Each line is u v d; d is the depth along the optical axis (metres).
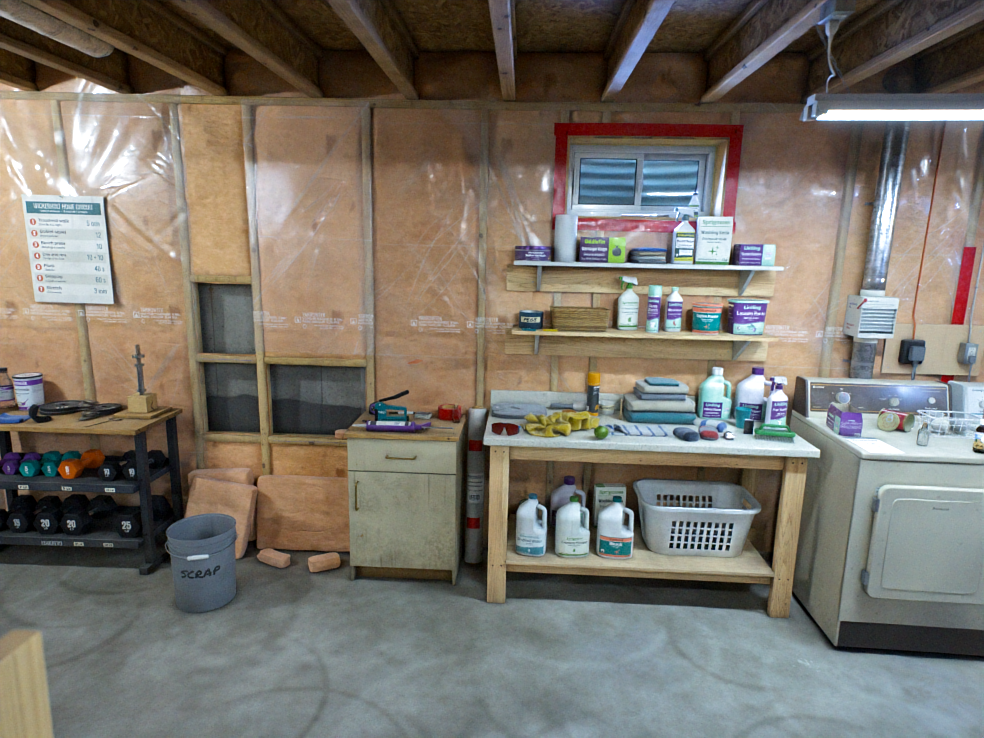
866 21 2.557
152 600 3.047
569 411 3.249
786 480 2.880
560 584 3.259
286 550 3.555
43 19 2.306
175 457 3.492
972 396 3.081
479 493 3.394
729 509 3.012
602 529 3.048
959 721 2.393
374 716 2.330
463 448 3.447
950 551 2.609
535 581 3.282
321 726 2.279
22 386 3.387
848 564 2.684
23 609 2.963
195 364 3.506
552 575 3.346
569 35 2.886
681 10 2.565
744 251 3.092
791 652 2.761
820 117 2.059
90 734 2.232
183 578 2.913
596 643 2.783
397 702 2.402
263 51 2.481
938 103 1.964
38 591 3.112
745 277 3.162
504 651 2.713
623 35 2.633
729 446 2.830
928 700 2.497
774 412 3.055
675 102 3.154
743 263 3.103
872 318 3.136
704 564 3.033
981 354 3.267
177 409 3.501
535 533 3.036
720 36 2.836
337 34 2.951
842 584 2.711
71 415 3.342
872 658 2.740
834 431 2.861
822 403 3.112
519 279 3.302
